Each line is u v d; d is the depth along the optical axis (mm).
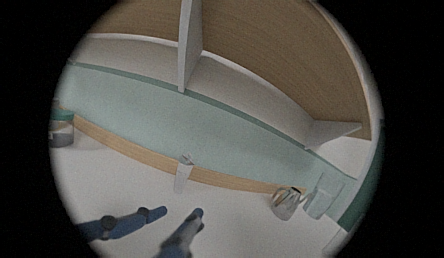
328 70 116
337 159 521
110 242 57
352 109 145
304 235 161
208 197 255
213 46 210
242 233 162
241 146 346
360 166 501
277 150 375
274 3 63
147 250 76
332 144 457
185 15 93
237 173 369
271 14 82
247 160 362
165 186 229
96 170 142
